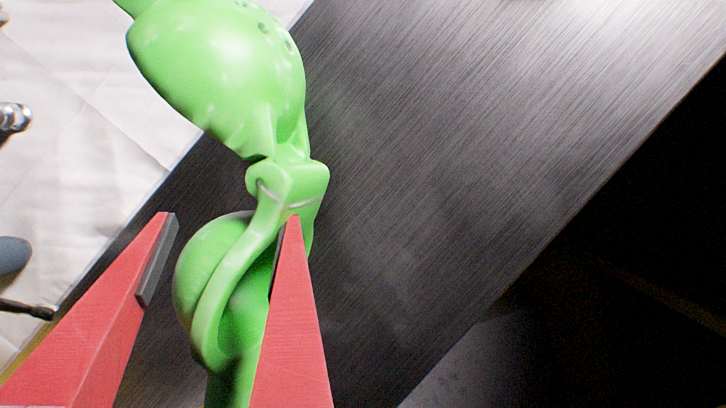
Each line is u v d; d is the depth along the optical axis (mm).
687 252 1276
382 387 395
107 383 126
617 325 1298
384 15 364
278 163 154
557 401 1058
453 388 1055
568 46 366
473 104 371
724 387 1315
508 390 1055
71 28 366
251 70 148
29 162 376
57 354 120
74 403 112
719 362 1307
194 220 381
